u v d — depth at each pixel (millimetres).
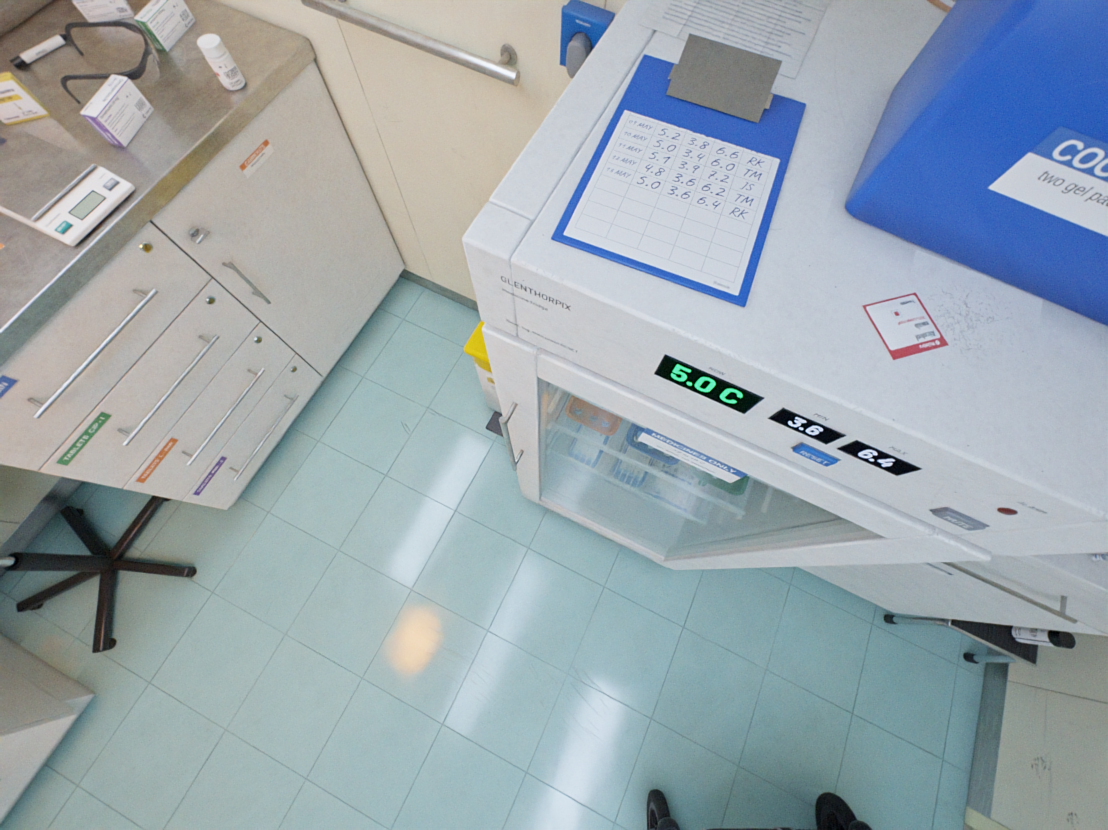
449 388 1713
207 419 1214
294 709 1353
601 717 1375
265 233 1132
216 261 1046
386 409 1676
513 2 755
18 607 1374
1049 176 286
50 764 1287
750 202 371
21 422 835
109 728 1320
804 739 1376
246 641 1408
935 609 1196
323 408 1668
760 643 1460
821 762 1358
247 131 983
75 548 1478
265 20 1023
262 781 1292
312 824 1264
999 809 1254
